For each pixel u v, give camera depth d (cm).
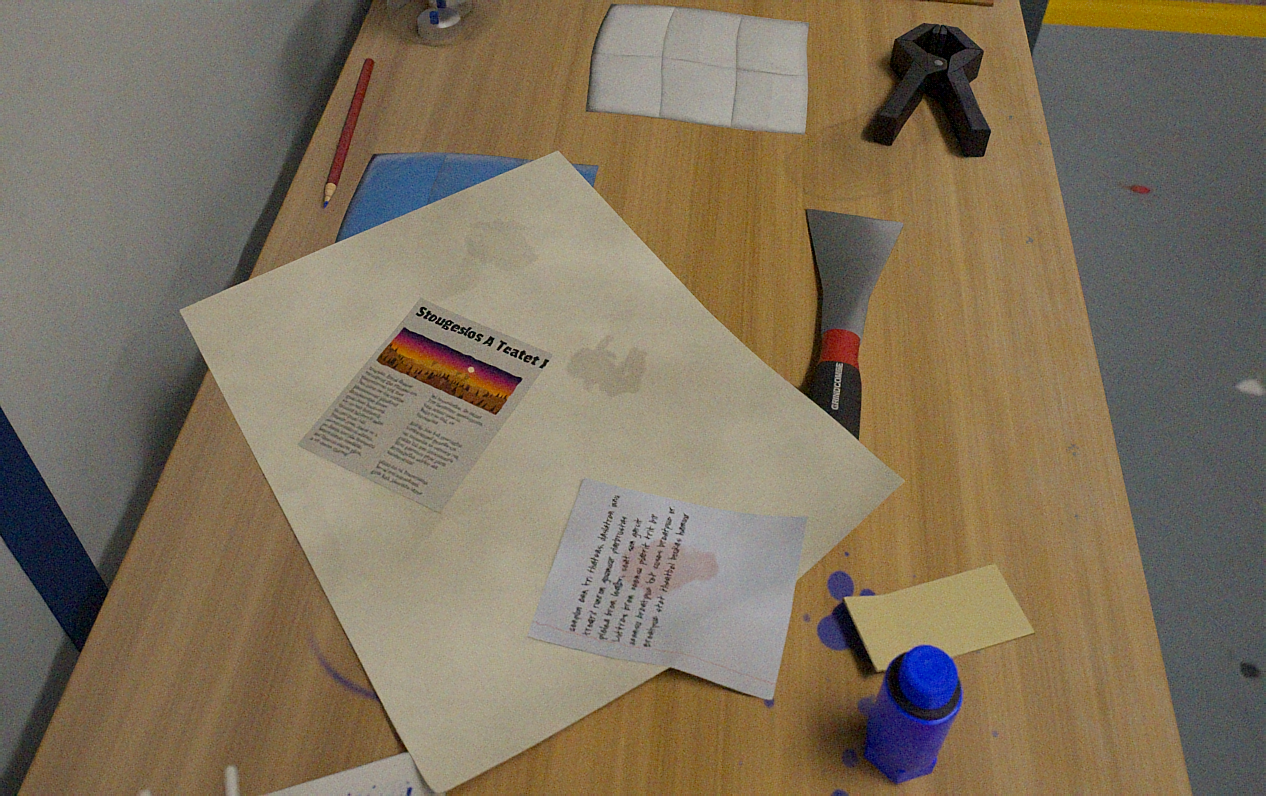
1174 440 167.3
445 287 70.2
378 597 56.3
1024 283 70.1
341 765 51.0
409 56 86.3
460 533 58.7
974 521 58.9
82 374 67.9
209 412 64.2
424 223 74.0
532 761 51.0
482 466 61.4
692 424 62.8
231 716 52.5
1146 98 220.7
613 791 50.1
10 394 60.9
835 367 63.6
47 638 66.4
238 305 69.5
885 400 64.2
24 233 61.0
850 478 57.7
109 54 68.0
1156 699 52.6
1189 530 157.3
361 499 60.1
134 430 74.7
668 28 88.3
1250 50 230.7
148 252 74.6
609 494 60.1
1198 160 208.5
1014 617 55.2
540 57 86.1
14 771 64.2
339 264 71.6
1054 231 73.1
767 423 61.7
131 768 51.0
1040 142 78.9
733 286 70.2
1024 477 60.7
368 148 79.2
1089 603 55.8
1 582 61.5
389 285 70.4
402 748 51.5
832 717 52.2
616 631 54.8
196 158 80.4
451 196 75.7
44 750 51.6
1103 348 179.1
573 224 73.8
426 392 64.8
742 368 65.0
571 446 62.2
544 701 52.3
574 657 54.0
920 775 50.1
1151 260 191.8
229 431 63.3
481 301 69.4
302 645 54.8
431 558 57.7
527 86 83.7
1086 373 65.3
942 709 46.1
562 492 60.3
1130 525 58.7
